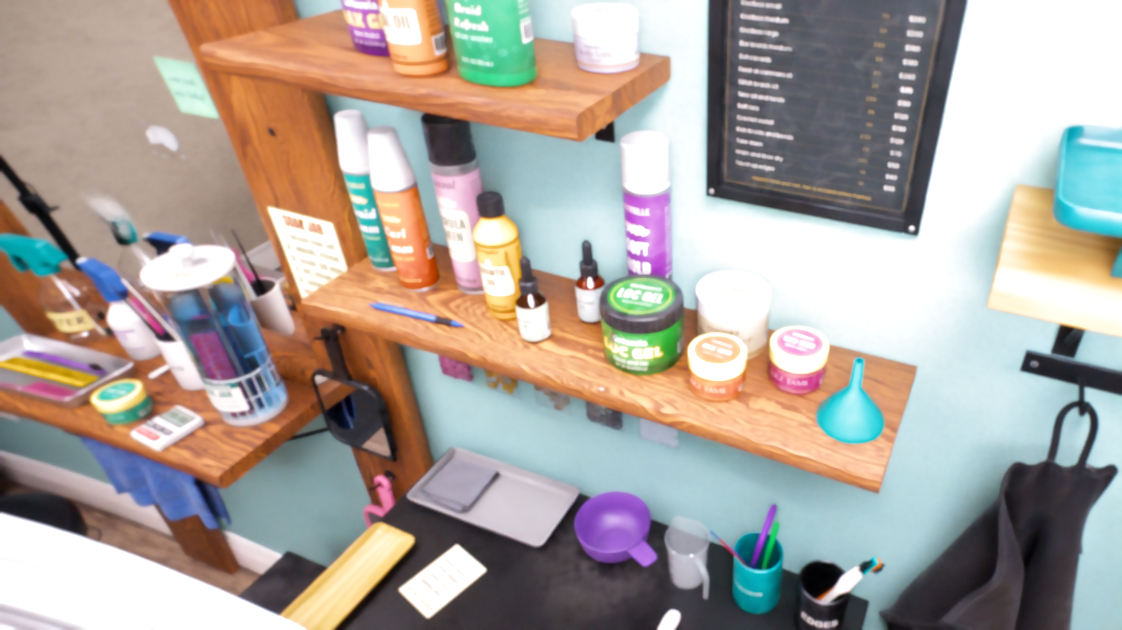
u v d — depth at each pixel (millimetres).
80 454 2272
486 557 1198
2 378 1456
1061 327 786
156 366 1483
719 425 803
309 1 977
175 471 1368
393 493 1532
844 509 1076
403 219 952
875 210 793
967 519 989
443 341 928
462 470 1332
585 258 909
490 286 933
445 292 1015
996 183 737
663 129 859
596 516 1231
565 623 1104
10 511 1722
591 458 1267
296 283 1260
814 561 1074
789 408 824
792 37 732
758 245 891
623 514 1240
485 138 978
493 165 998
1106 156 642
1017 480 806
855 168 777
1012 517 840
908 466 982
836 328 909
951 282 814
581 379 866
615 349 856
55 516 1704
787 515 1136
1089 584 963
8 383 1445
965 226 773
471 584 1159
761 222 872
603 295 858
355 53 802
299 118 1036
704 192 882
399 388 1313
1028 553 885
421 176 1066
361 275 1051
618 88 717
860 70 722
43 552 323
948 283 816
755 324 864
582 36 735
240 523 2104
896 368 880
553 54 803
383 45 783
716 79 781
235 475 1281
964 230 776
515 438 1329
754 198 838
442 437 1428
